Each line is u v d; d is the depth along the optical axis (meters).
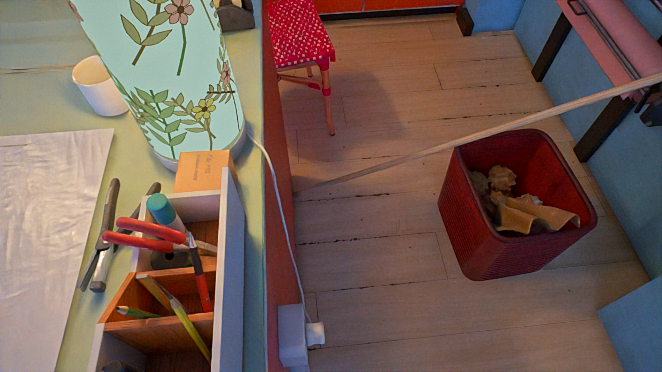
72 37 0.848
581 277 1.512
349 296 1.475
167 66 0.471
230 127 0.609
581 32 1.454
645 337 1.234
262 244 0.582
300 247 1.581
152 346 0.456
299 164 1.799
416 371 1.337
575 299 1.467
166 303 0.429
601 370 1.338
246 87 0.766
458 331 1.407
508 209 1.343
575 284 1.497
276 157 0.977
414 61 2.168
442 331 1.407
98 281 0.531
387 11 2.350
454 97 2.022
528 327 1.413
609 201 1.682
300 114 1.962
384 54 2.199
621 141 1.591
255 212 0.619
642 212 1.520
